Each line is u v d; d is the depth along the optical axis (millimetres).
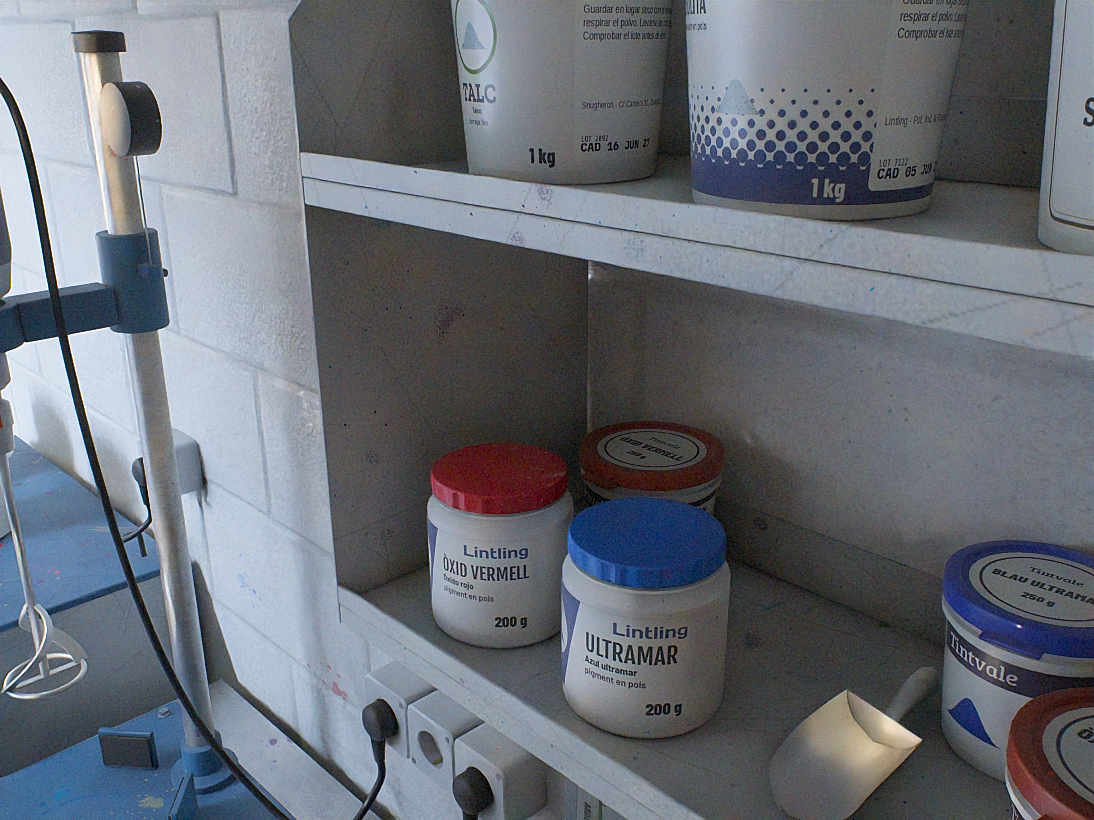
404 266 653
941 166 556
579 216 434
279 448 1219
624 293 754
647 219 407
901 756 521
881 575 647
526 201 456
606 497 666
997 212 453
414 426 691
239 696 1436
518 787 952
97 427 1672
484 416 734
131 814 1202
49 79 1460
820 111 415
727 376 703
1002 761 509
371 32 595
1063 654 471
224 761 1121
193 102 1165
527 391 759
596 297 775
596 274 775
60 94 1444
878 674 601
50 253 939
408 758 1061
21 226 1705
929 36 410
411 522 710
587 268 772
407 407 682
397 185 522
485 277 703
